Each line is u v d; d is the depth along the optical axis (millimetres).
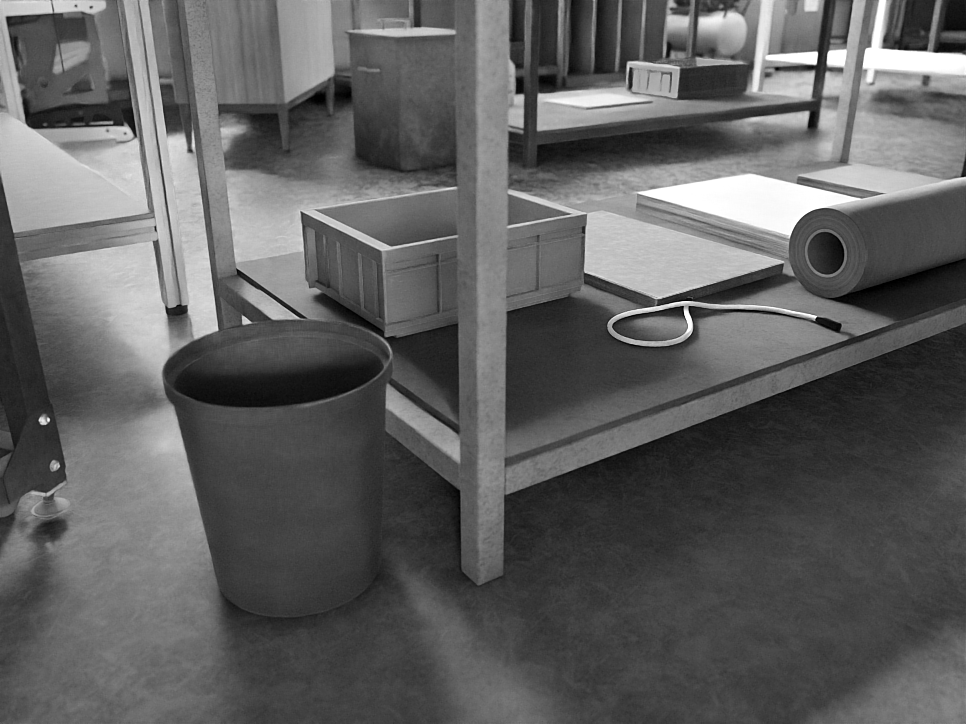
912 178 2313
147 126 1814
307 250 1576
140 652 1001
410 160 3409
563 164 3538
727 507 1274
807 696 940
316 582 1039
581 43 6015
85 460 1395
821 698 938
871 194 2181
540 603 1081
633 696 941
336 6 5482
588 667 981
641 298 1547
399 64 3251
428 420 1178
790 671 974
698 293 1582
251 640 1020
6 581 1117
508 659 992
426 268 1392
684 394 1223
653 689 950
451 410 1178
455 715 917
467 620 1052
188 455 1007
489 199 921
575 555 1170
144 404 1576
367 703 932
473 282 955
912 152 3802
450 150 3494
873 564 1151
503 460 1060
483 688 952
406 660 991
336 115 4746
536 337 1413
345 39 5587
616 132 3650
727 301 1568
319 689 950
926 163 3583
